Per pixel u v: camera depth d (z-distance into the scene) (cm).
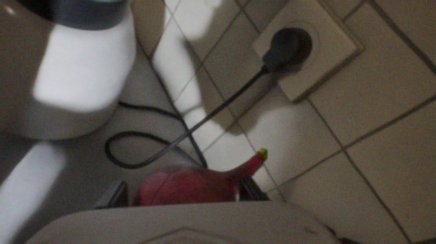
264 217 9.4
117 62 27.5
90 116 30.4
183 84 43.0
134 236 8.0
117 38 26.2
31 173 28.7
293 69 28.0
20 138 30.0
